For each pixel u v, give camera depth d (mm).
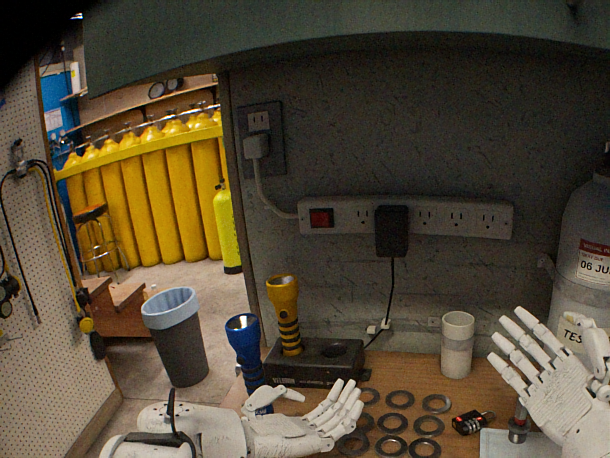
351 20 262
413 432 671
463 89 518
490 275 709
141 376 2346
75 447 1816
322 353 746
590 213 526
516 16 248
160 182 3091
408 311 769
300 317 797
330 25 265
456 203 606
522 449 643
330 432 575
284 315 682
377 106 546
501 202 607
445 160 594
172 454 396
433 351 816
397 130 569
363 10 255
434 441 651
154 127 2818
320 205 624
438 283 729
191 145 2890
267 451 520
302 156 604
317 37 273
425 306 759
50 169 1332
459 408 709
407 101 538
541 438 660
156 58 275
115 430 2018
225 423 482
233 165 614
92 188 3073
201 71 414
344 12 257
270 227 686
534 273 696
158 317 1932
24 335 1426
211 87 2924
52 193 1391
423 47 451
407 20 260
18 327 1383
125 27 246
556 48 338
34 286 1433
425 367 786
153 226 3422
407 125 563
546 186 600
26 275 1371
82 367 1842
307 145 592
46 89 2409
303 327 810
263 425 545
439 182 617
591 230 534
